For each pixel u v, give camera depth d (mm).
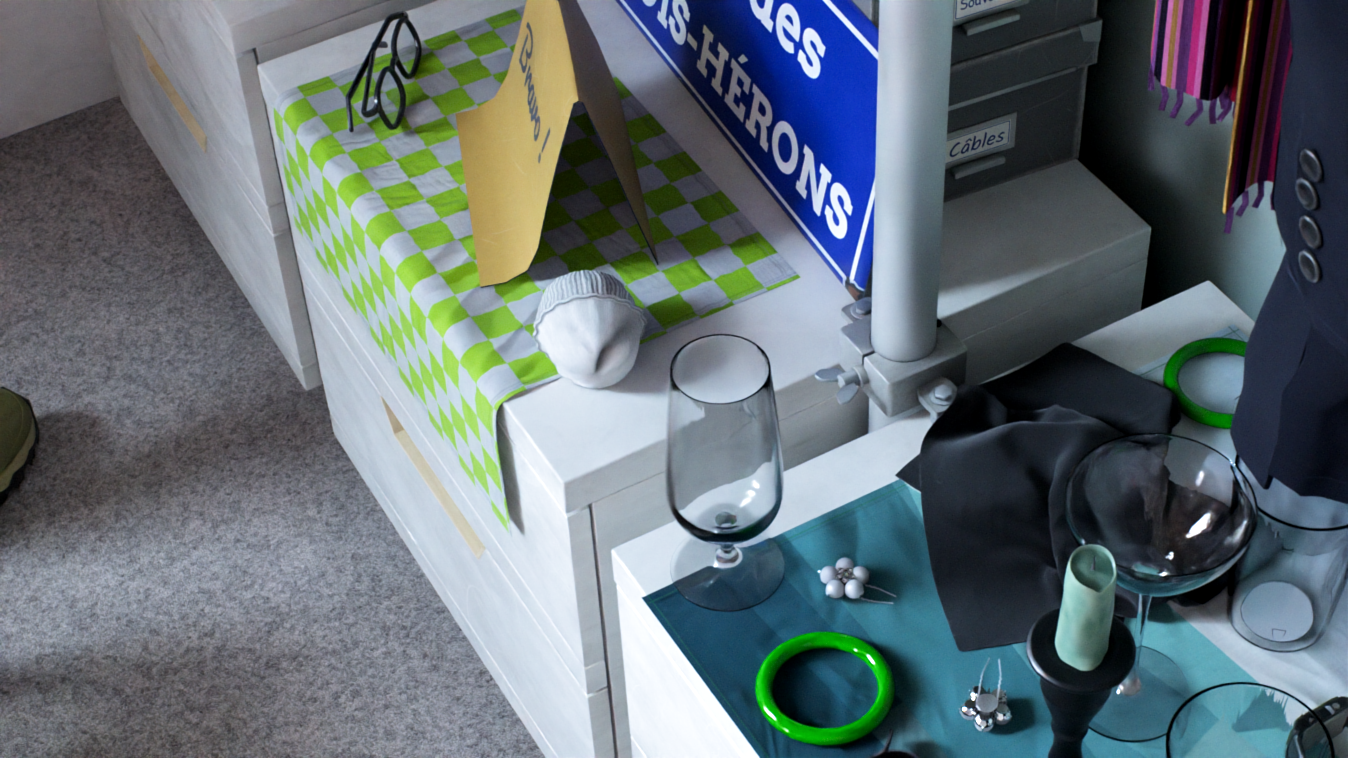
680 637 1465
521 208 1726
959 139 1713
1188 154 1739
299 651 2188
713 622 1472
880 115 1446
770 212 1752
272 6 1957
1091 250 1713
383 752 2103
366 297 1830
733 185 1775
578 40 1723
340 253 1855
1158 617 1465
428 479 1935
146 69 2371
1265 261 1703
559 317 1604
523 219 1718
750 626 1469
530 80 1724
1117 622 1235
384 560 2266
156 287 2555
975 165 1732
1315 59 780
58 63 2729
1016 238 1724
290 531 2295
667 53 1867
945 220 1740
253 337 2494
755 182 1777
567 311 1603
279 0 1963
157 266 2580
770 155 1743
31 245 2611
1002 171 1760
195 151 2298
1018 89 1708
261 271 2227
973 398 1578
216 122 2146
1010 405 1601
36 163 2716
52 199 2668
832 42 1632
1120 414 1581
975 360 1719
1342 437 950
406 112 1848
